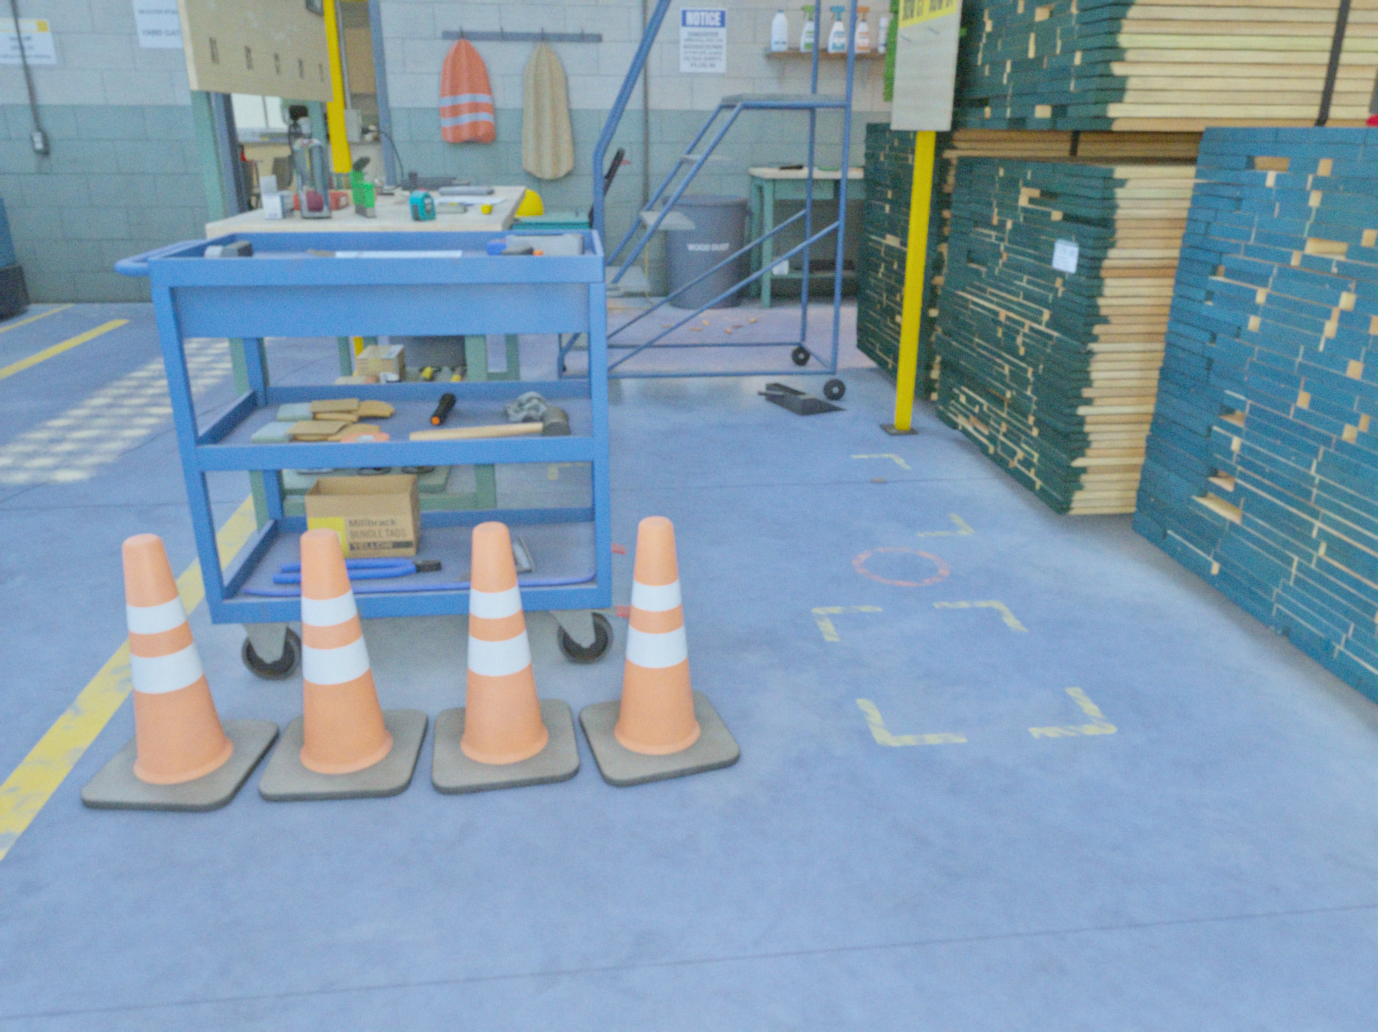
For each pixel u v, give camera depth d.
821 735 2.030
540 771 1.874
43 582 2.676
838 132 6.903
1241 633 2.452
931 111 3.512
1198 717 2.101
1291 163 2.180
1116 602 2.607
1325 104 2.601
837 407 4.318
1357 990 1.438
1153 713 2.114
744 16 6.586
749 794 1.850
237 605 2.087
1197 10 2.492
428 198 2.573
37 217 6.532
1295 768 1.936
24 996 1.413
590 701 2.144
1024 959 1.488
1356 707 2.142
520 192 3.667
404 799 1.829
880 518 3.153
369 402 2.384
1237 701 2.161
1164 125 2.586
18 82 6.257
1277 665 2.307
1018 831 1.758
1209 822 1.784
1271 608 2.276
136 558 1.734
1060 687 2.210
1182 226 2.677
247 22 2.780
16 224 6.532
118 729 2.033
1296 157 2.165
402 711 2.061
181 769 1.840
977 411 3.531
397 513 2.382
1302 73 2.570
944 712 2.113
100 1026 1.367
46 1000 1.406
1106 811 1.811
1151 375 2.814
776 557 2.864
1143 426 2.862
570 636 2.267
